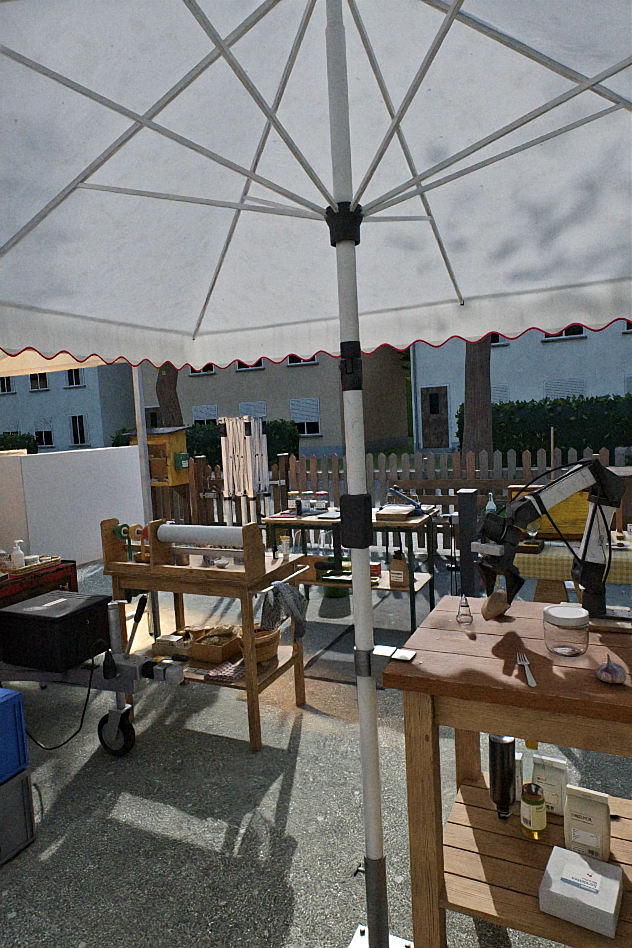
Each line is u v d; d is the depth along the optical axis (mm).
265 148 2038
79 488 3765
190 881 1983
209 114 1790
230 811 2331
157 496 8010
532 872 1552
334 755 2681
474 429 7226
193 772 2607
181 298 2846
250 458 5459
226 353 3305
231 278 2795
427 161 2005
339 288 1480
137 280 2501
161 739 2898
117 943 1758
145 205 2057
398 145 1961
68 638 2640
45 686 3547
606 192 2015
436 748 1479
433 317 2810
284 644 4051
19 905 1920
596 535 1684
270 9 1507
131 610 4999
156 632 3700
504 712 1385
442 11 1524
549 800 1766
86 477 3816
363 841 2126
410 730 1464
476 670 1427
